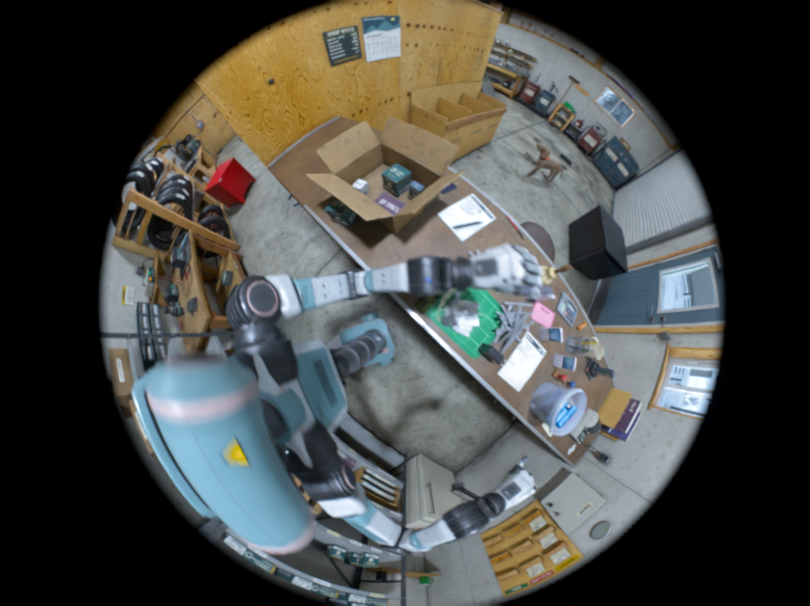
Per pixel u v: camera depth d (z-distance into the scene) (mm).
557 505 350
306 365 323
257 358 201
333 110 670
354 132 457
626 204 1374
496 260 279
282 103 383
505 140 1805
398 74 594
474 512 158
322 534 279
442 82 818
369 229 649
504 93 2074
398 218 547
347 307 1559
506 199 1689
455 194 670
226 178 1118
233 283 1295
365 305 1564
